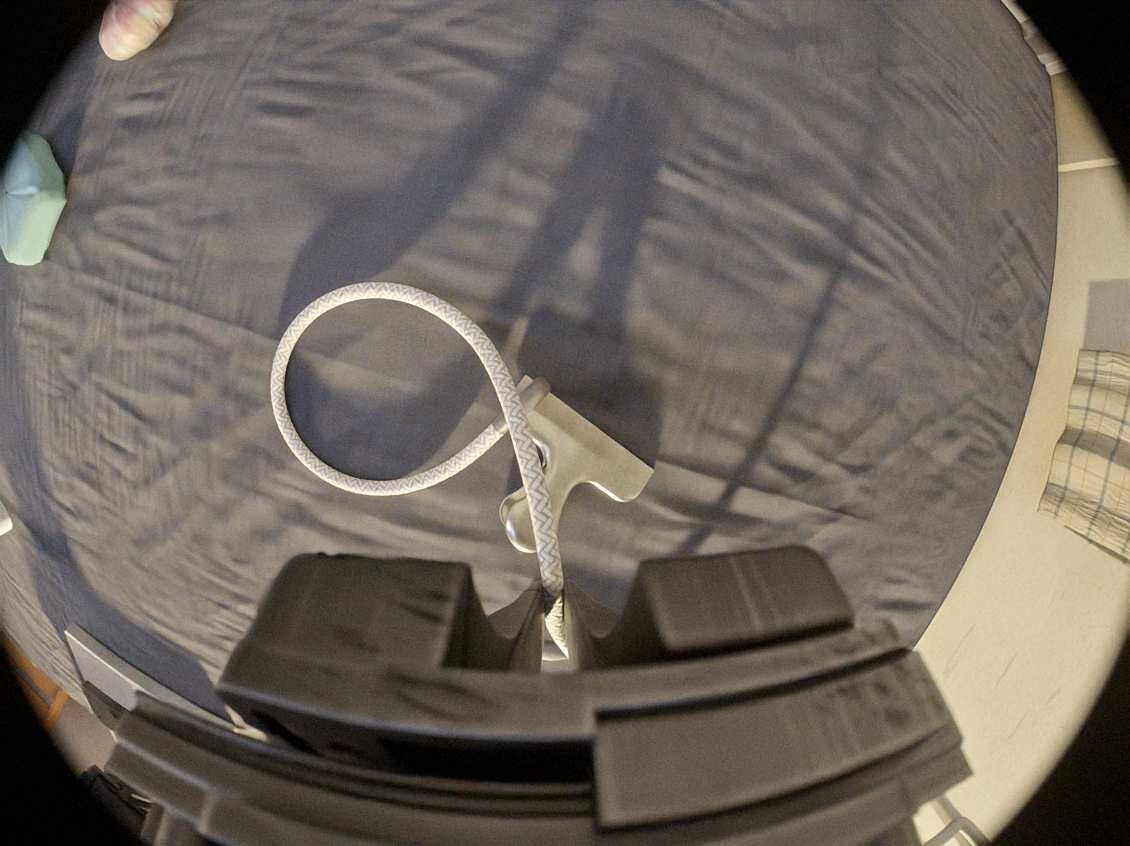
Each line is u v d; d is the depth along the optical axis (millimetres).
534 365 186
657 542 211
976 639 380
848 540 226
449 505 197
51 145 117
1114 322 257
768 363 195
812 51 159
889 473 218
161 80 128
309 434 184
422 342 180
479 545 203
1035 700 241
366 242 168
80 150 126
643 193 173
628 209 174
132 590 194
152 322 162
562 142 165
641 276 181
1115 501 208
